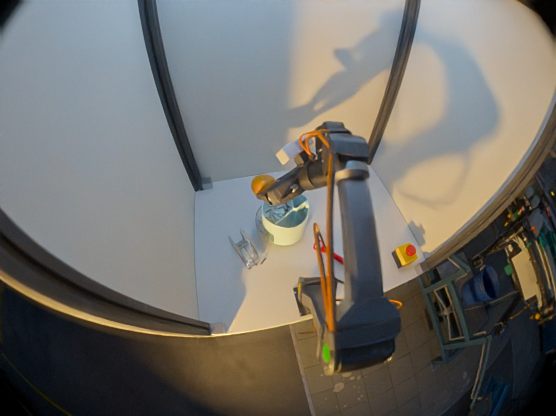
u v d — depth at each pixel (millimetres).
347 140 257
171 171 559
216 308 549
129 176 312
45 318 831
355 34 456
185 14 332
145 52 349
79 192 172
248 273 623
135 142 341
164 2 281
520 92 148
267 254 664
